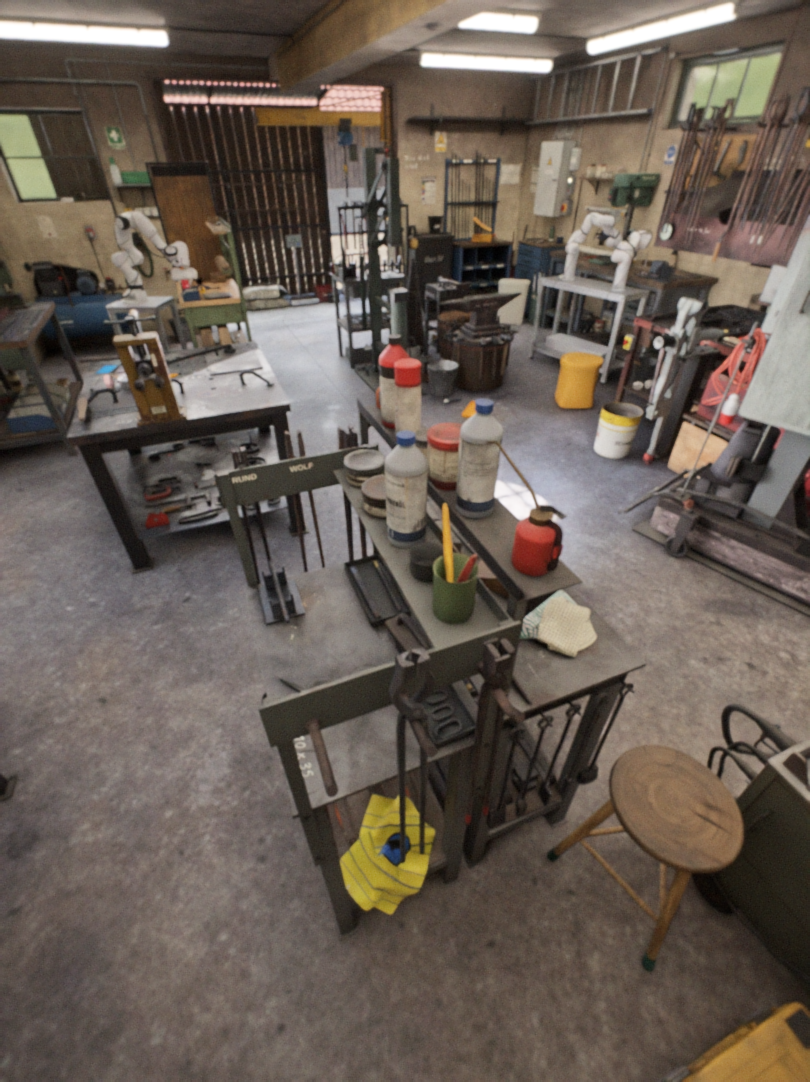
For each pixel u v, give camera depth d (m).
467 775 1.121
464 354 4.620
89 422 2.312
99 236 5.477
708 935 1.427
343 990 1.340
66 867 1.579
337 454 1.246
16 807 1.727
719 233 3.127
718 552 2.653
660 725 1.954
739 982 1.346
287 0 3.308
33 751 1.891
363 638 1.217
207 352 2.981
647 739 1.908
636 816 1.158
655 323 3.702
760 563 2.508
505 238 7.167
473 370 4.656
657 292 4.542
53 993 1.340
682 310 2.992
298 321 6.874
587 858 1.586
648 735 1.921
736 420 3.040
